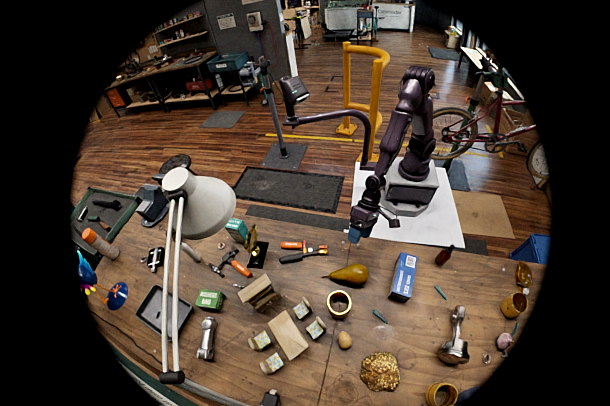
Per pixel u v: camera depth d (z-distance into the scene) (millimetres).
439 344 602
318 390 569
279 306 731
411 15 5761
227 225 823
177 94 3793
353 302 714
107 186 2805
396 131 545
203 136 3229
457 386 520
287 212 2125
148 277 845
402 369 577
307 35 6429
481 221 1823
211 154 2894
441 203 984
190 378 608
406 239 894
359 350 624
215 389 587
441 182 1063
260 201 2258
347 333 627
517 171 2144
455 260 756
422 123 634
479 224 1808
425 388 536
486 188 2047
